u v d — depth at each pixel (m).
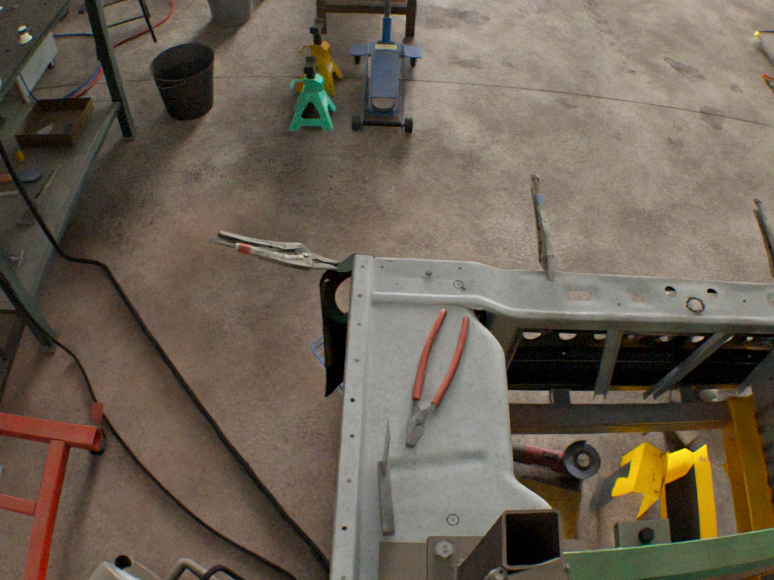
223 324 2.090
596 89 2.941
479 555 0.548
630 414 1.437
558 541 0.460
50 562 1.568
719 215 2.462
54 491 1.546
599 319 1.089
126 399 1.910
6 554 1.562
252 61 2.990
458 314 1.050
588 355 1.529
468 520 0.826
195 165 2.538
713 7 3.713
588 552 0.597
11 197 2.142
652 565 0.584
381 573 0.768
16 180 1.634
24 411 1.858
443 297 1.066
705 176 2.605
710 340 1.241
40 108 2.435
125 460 1.788
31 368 1.955
